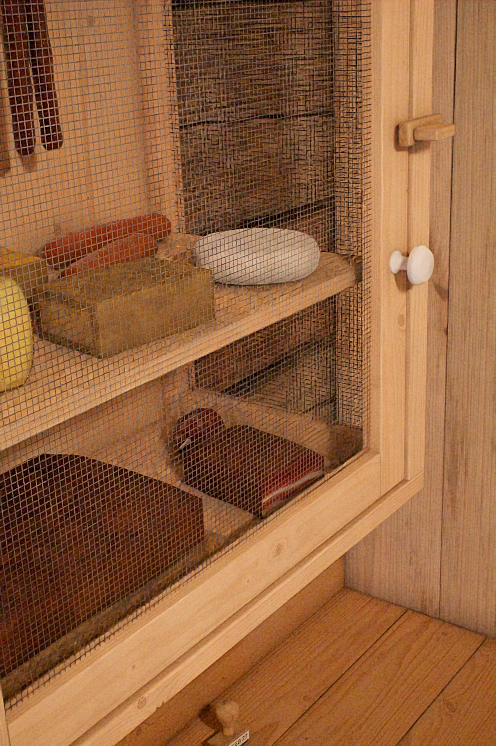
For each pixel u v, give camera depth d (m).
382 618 1.502
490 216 1.262
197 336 0.745
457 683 1.357
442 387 1.378
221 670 1.344
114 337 0.711
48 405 0.633
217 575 0.758
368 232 0.874
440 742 1.254
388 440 0.944
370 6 0.810
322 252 0.960
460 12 1.207
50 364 0.702
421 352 0.958
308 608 1.504
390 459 0.954
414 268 0.865
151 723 1.239
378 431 0.931
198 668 0.751
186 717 1.297
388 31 0.816
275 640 1.443
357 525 0.915
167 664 0.727
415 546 1.486
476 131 1.240
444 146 1.271
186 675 0.741
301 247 0.789
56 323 0.733
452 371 1.360
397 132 0.857
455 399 1.371
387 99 0.834
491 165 1.242
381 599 1.555
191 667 0.744
